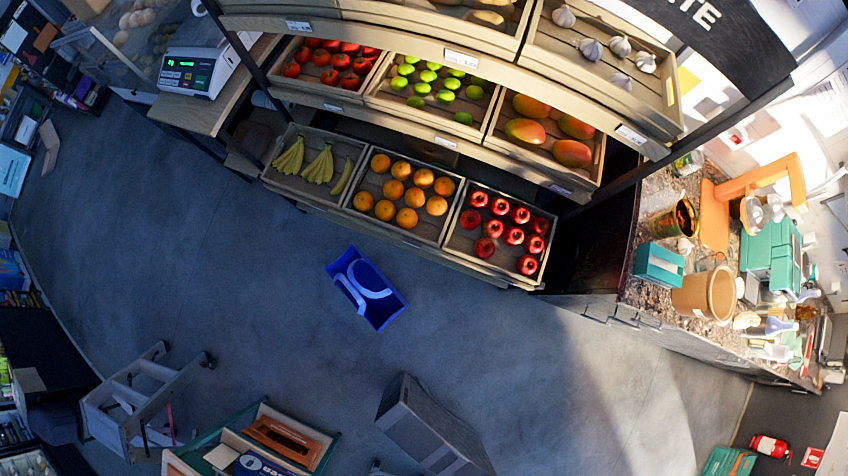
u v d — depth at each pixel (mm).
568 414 1456
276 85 896
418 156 1410
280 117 1401
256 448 996
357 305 1253
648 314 677
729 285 535
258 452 993
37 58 773
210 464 751
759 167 489
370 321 1193
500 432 1452
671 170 742
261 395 1493
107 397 923
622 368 1489
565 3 518
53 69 1030
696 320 664
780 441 706
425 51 527
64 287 1592
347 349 1539
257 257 1620
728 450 1142
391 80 850
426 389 1460
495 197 1062
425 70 848
